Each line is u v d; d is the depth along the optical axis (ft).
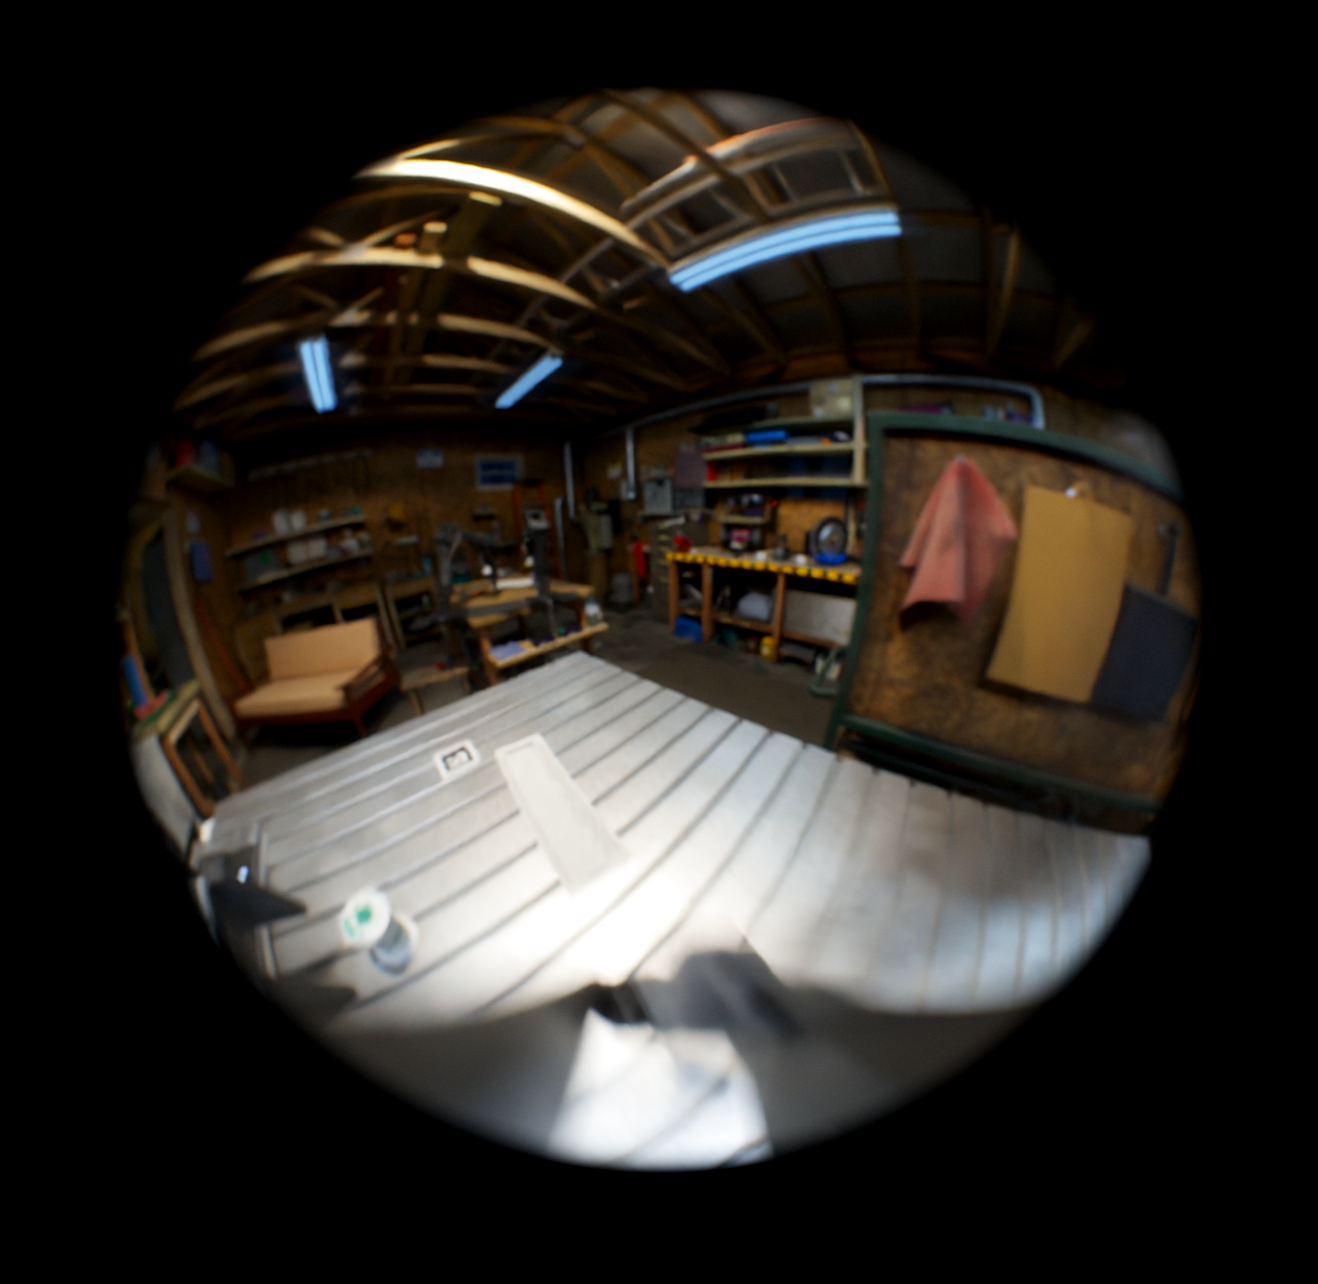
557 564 14.342
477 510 11.776
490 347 8.085
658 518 12.793
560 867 0.868
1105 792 0.552
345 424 6.752
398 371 5.394
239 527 4.670
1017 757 1.100
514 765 1.332
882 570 1.522
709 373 9.061
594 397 11.347
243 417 3.212
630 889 0.825
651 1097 0.211
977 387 4.114
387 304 2.837
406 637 9.773
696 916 0.713
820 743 5.225
